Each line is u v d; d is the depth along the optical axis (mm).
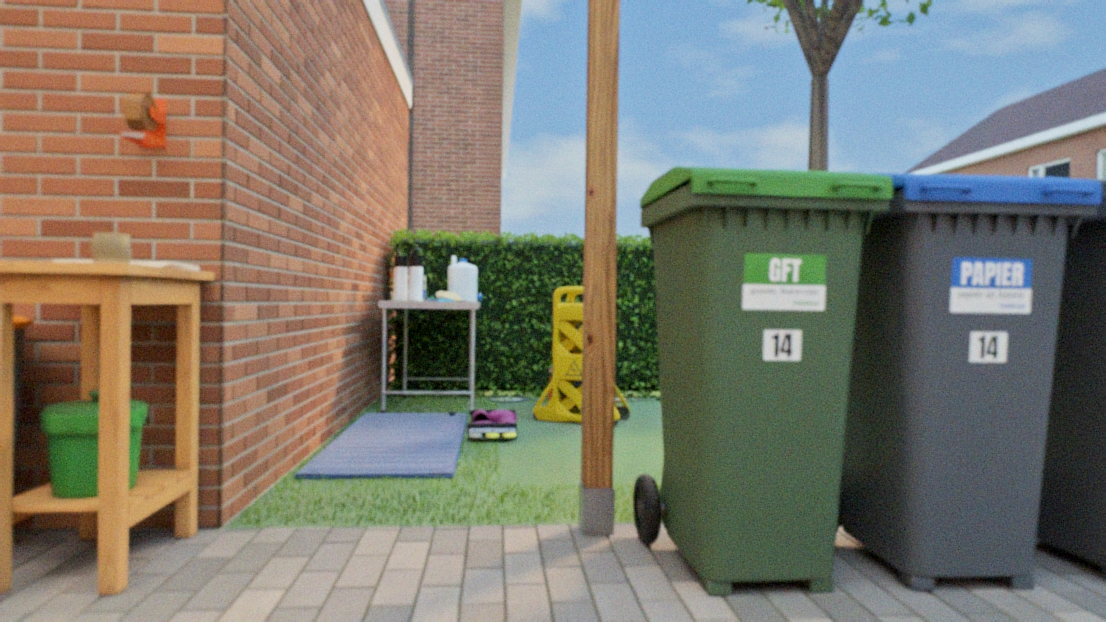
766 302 1596
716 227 1576
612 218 2055
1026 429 1666
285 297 2667
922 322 1637
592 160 2049
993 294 1641
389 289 5302
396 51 5362
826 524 1645
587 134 2088
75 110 2025
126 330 1618
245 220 2230
